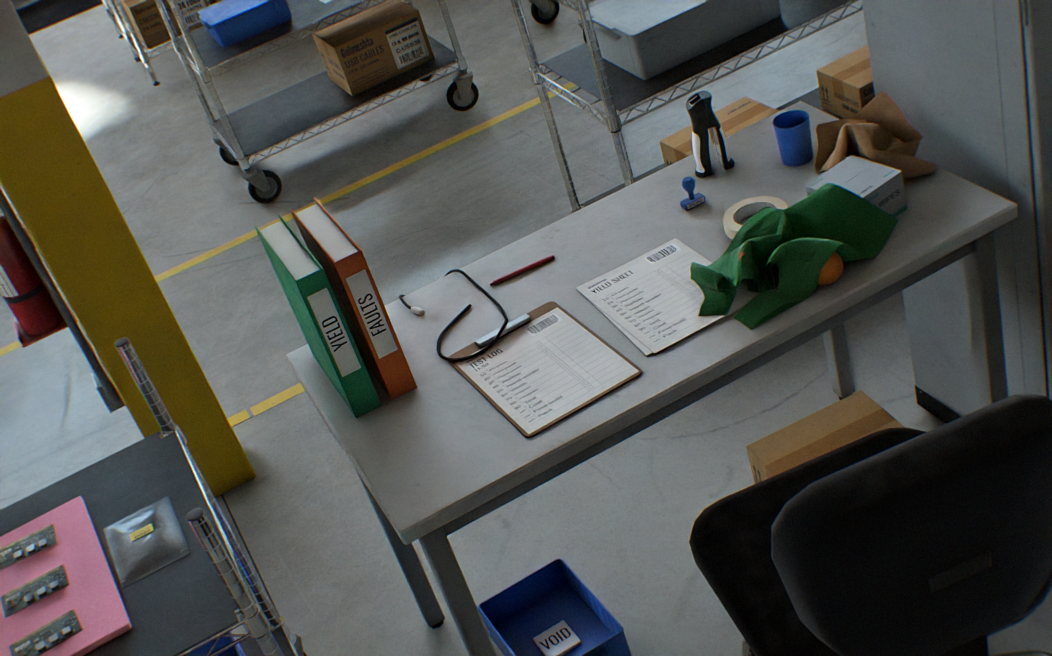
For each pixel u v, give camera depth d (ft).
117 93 20.865
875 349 10.938
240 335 13.892
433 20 19.676
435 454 7.276
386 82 16.514
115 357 10.790
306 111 16.466
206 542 6.436
